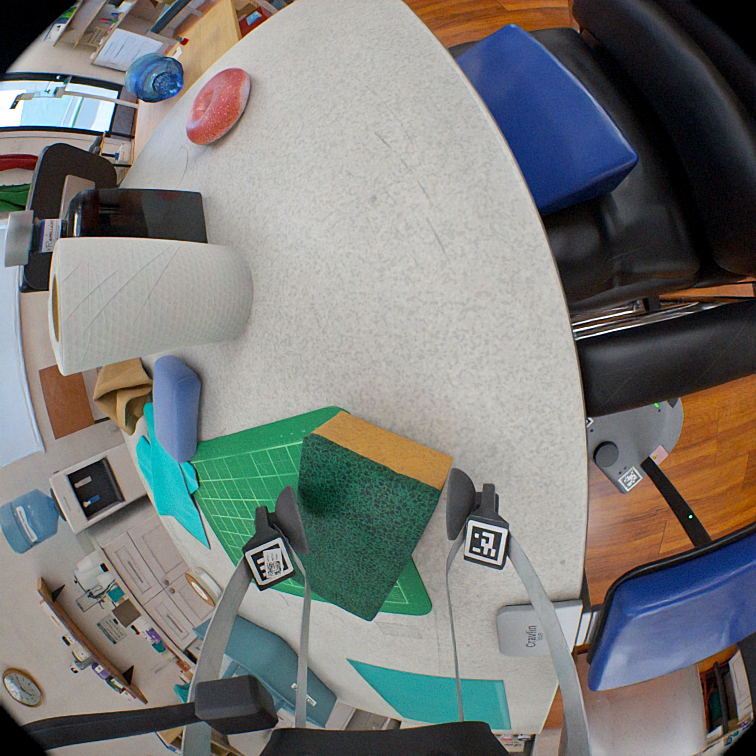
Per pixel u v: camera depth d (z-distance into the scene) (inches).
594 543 33.01
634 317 14.40
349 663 12.89
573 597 6.50
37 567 23.79
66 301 3.06
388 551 5.96
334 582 7.11
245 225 7.45
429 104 4.71
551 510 6.23
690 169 5.74
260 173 6.80
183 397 9.11
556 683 7.73
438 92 4.52
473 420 6.47
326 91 5.35
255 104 6.15
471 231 5.39
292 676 13.98
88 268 3.39
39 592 19.20
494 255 5.37
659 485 18.84
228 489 11.05
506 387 5.99
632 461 23.60
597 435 24.75
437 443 6.95
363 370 7.20
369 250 6.32
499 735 28.20
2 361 26.66
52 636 18.04
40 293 35.04
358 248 6.41
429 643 9.44
